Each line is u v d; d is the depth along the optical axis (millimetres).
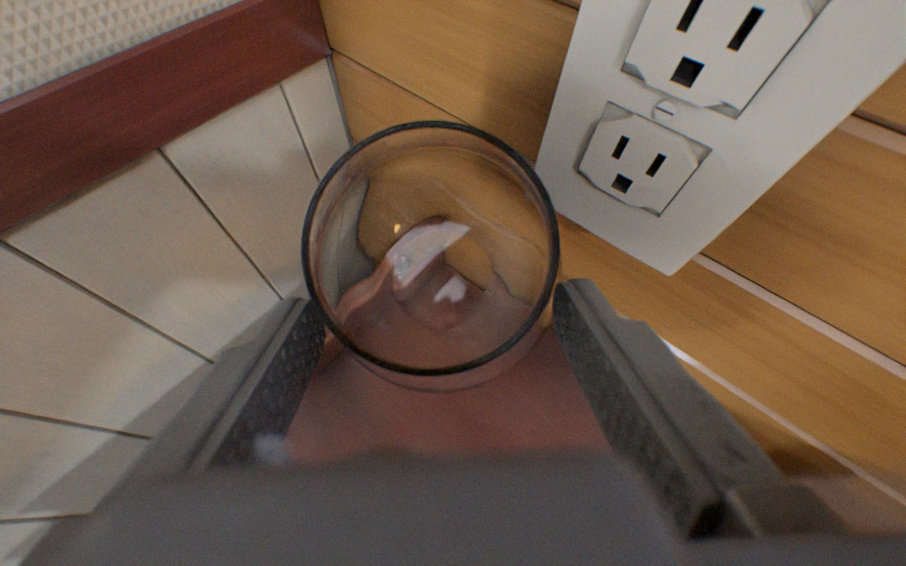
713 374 213
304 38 226
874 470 181
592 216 151
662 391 68
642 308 213
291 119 258
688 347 209
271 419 85
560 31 141
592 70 112
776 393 189
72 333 229
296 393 98
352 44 227
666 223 130
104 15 160
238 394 77
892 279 124
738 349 187
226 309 316
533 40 150
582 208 151
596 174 134
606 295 226
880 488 186
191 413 72
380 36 206
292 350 97
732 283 164
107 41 165
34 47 150
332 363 275
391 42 204
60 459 277
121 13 163
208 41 189
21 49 148
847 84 79
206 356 333
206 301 295
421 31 185
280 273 342
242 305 328
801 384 176
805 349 162
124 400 290
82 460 293
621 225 144
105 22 161
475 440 249
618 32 101
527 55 156
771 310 160
